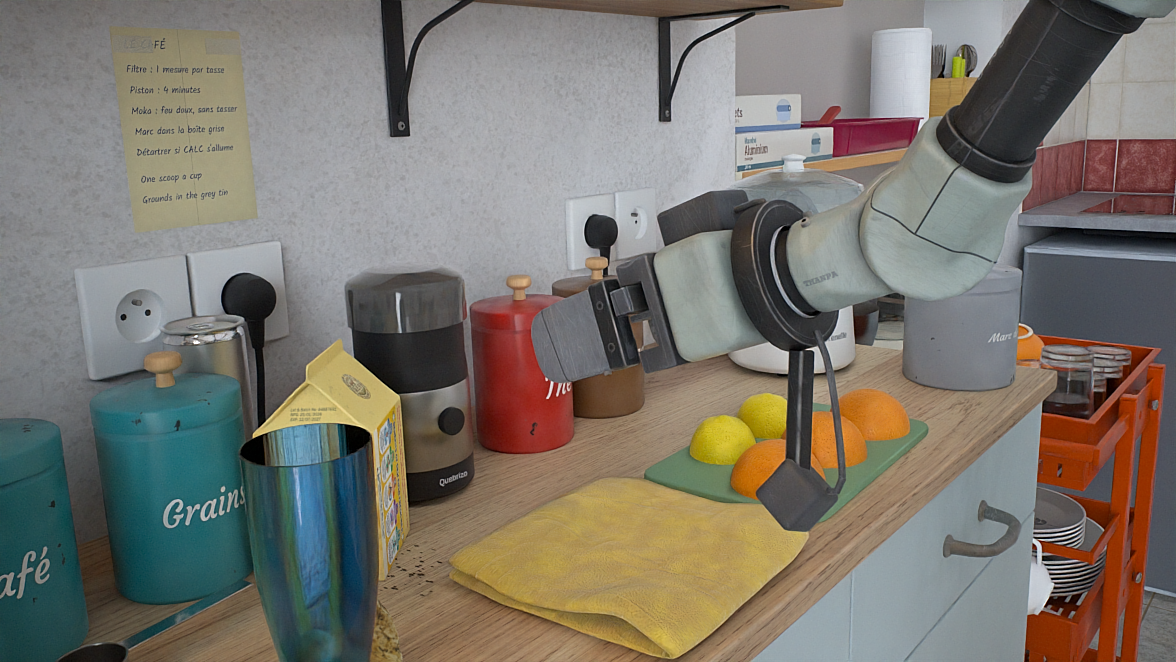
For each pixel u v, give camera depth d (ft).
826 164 5.211
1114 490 4.542
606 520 2.271
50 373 2.280
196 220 2.517
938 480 2.637
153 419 1.962
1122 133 9.391
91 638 1.927
